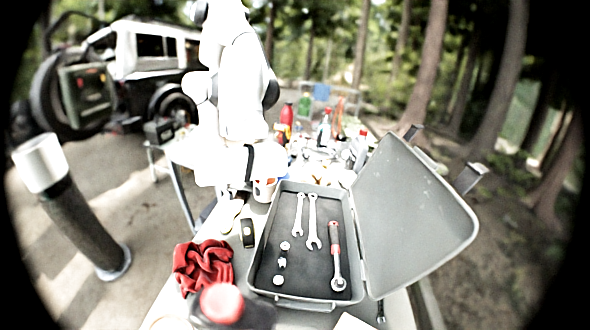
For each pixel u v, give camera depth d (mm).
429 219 220
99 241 539
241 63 255
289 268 331
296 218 464
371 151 1383
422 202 250
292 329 230
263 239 379
